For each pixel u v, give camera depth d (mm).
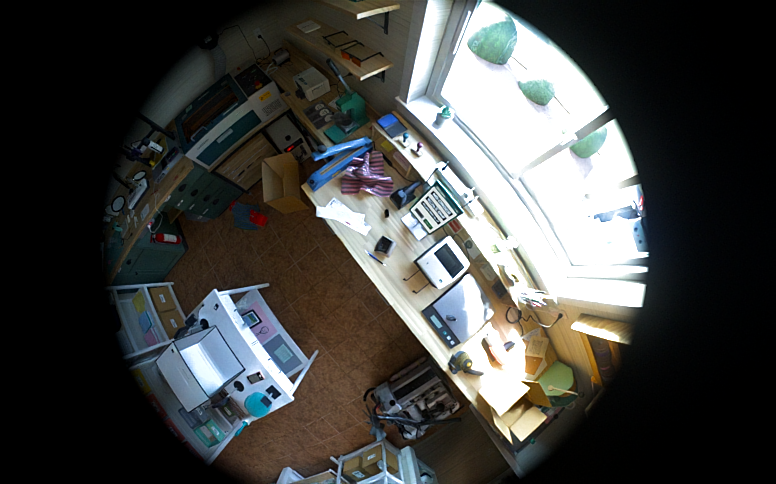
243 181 1820
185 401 640
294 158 1631
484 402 882
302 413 1691
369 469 1371
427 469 1524
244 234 1879
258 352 1080
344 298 1824
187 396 645
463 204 819
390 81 759
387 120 854
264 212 1902
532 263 738
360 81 941
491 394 802
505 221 755
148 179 1068
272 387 990
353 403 1713
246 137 1291
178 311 1683
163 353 666
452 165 870
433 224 828
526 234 737
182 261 1844
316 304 1816
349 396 1722
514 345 917
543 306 851
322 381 1737
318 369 1750
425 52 524
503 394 744
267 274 1840
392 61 641
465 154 770
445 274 814
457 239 975
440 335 909
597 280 537
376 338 1788
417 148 811
